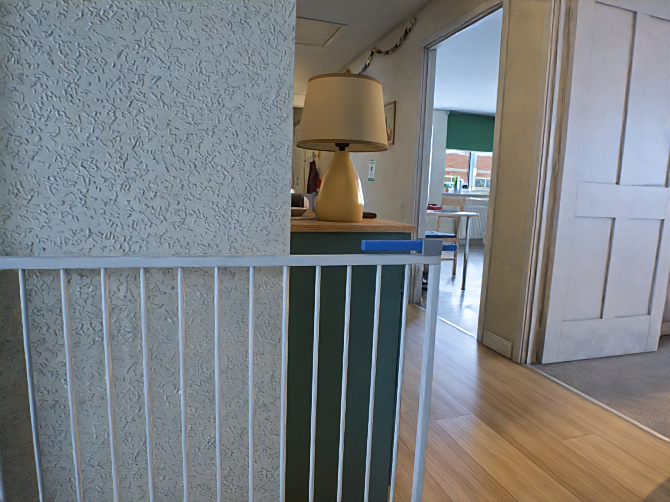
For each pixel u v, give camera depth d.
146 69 0.766
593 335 2.364
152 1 0.752
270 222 0.878
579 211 2.206
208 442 0.906
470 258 6.160
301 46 4.287
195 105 0.801
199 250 0.842
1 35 0.689
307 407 1.091
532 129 2.203
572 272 2.270
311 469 0.899
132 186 0.788
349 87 1.034
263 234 0.877
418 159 3.349
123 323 0.818
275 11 0.820
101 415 0.829
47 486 0.816
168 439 0.878
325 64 4.882
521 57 2.265
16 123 0.715
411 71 3.436
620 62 2.161
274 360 0.925
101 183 0.771
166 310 0.839
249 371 0.833
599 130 2.184
